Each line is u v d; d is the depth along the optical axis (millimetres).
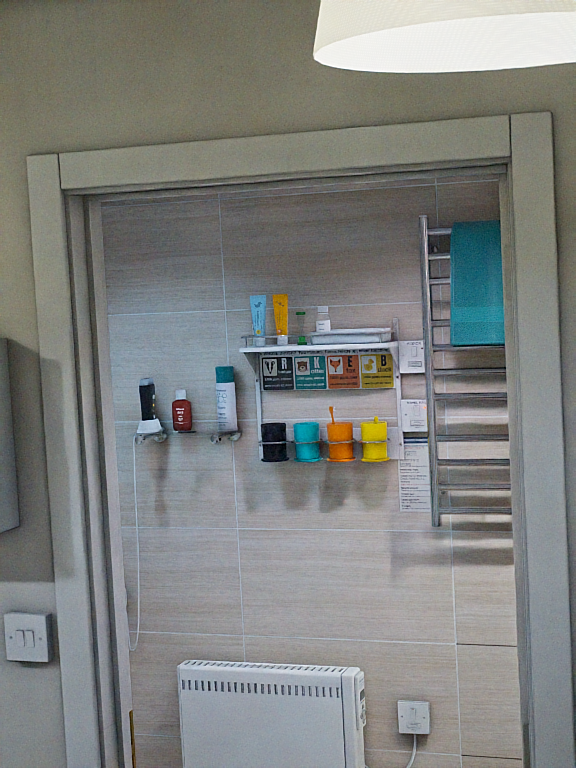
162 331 4122
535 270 2226
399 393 3895
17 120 2515
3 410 2546
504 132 2222
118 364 4179
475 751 3934
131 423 4183
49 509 2569
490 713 3909
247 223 4005
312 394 3990
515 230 2231
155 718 4250
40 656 2575
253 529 4089
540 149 2206
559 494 2247
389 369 3906
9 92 2515
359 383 3938
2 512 2536
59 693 2599
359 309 3922
